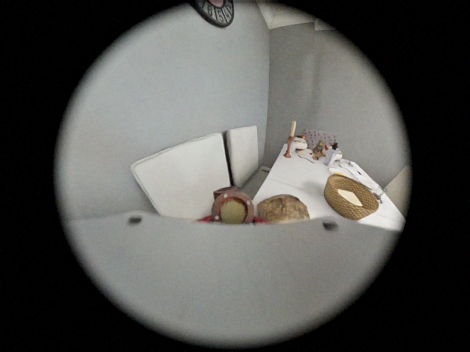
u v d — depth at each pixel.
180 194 0.388
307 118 1.264
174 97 0.341
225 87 0.561
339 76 0.685
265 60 0.874
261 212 0.279
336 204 0.272
